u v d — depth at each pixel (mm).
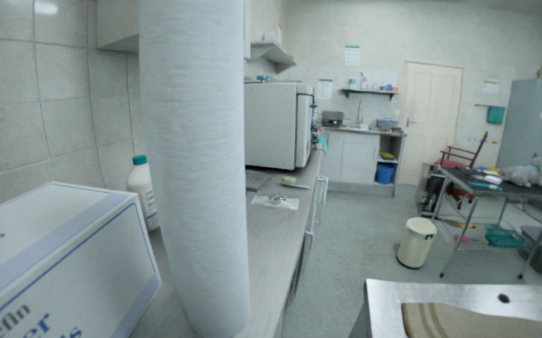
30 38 325
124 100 640
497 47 2060
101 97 553
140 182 523
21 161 347
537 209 1858
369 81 2851
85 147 519
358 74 2875
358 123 2977
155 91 180
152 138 197
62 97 433
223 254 239
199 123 191
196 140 194
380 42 2653
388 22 2532
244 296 292
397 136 2447
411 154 2921
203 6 163
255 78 1860
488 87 2258
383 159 2599
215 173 211
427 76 2561
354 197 2705
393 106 2830
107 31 472
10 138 320
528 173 1011
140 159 551
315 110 2951
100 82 540
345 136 2643
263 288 397
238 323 290
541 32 1737
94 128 543
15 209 234
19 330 112
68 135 464
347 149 2676
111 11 452
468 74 2328
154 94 181
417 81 2631
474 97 2376
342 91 3014
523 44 1892
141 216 340
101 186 580
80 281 196
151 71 177
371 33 2657
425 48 2459
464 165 2262
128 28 448
